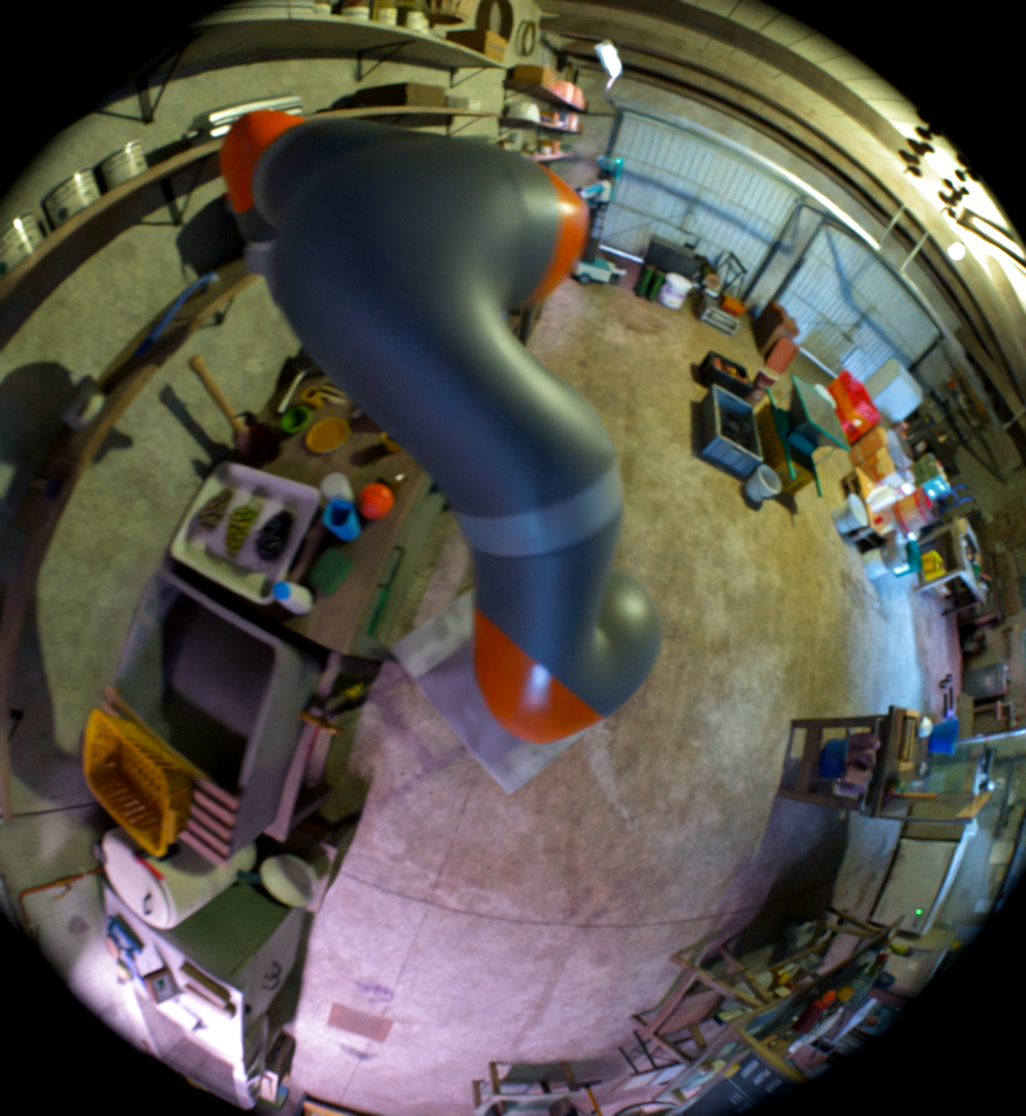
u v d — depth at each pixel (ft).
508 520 0.713
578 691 0.970
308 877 2.602
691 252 8.606
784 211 6.019
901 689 5.278
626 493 6.180
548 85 2.541
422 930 3.123
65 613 1.167
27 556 0.611
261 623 2.887
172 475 2.119
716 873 3.690
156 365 1.124
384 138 0.393
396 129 0.395
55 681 1.008
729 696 4.973
